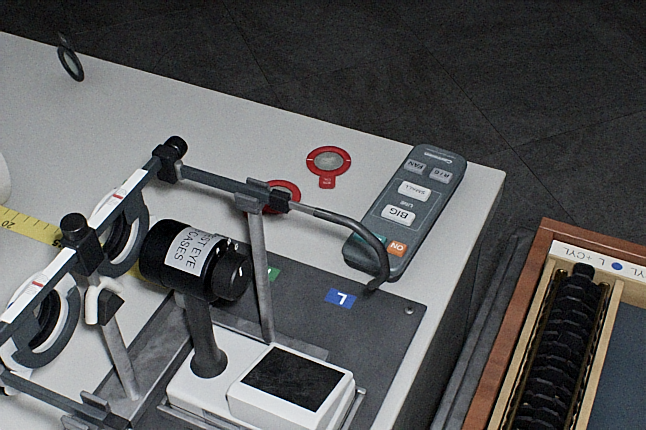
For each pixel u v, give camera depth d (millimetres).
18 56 784
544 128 1932
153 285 574
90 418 330
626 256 555
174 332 525
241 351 495
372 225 586
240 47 2209
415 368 520
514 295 528
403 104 2012
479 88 2051
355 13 2318
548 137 1910
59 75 760
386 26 2266
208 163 666
